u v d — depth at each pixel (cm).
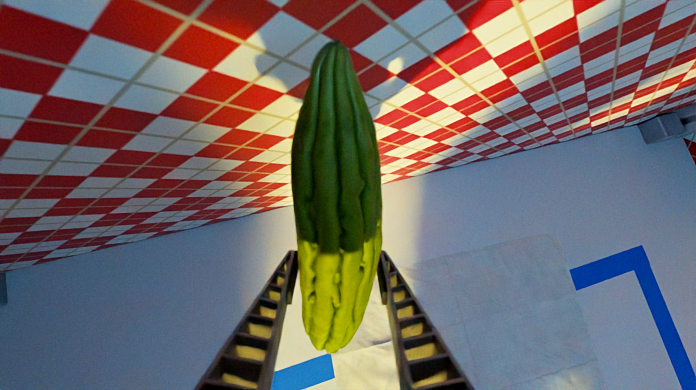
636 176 58.4
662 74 35.2
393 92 22.7
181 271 44.9
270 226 47.8
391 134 30.8
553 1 17.5
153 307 43.5
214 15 12.6
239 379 11.4
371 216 13.1
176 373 42.2
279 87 18.5
